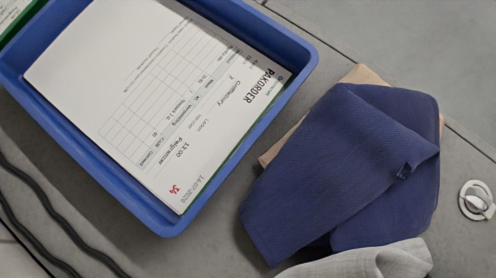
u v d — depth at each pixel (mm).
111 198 392
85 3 461
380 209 343
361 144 341
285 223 358
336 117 349
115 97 421
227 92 424
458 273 370
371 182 337
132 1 463
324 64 444
